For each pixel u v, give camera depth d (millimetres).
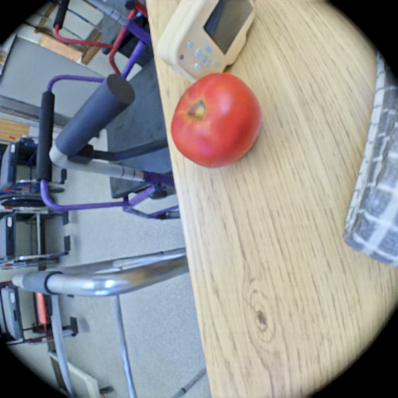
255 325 146
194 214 189
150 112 603
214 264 172
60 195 2309
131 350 1385
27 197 2010
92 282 196
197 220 186
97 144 1881
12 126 2384
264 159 155
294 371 125
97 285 194
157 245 1310
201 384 1027
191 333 1100
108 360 1548
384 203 58
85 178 1962
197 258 183
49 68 1307
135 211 765
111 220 1637
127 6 608
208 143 126
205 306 173
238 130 123
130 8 617
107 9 470
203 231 181
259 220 153
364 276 110
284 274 139
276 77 153
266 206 151
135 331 1372
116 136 700
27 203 2289
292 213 140
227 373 154
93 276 202
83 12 1856
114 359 1500
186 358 1103
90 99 189
